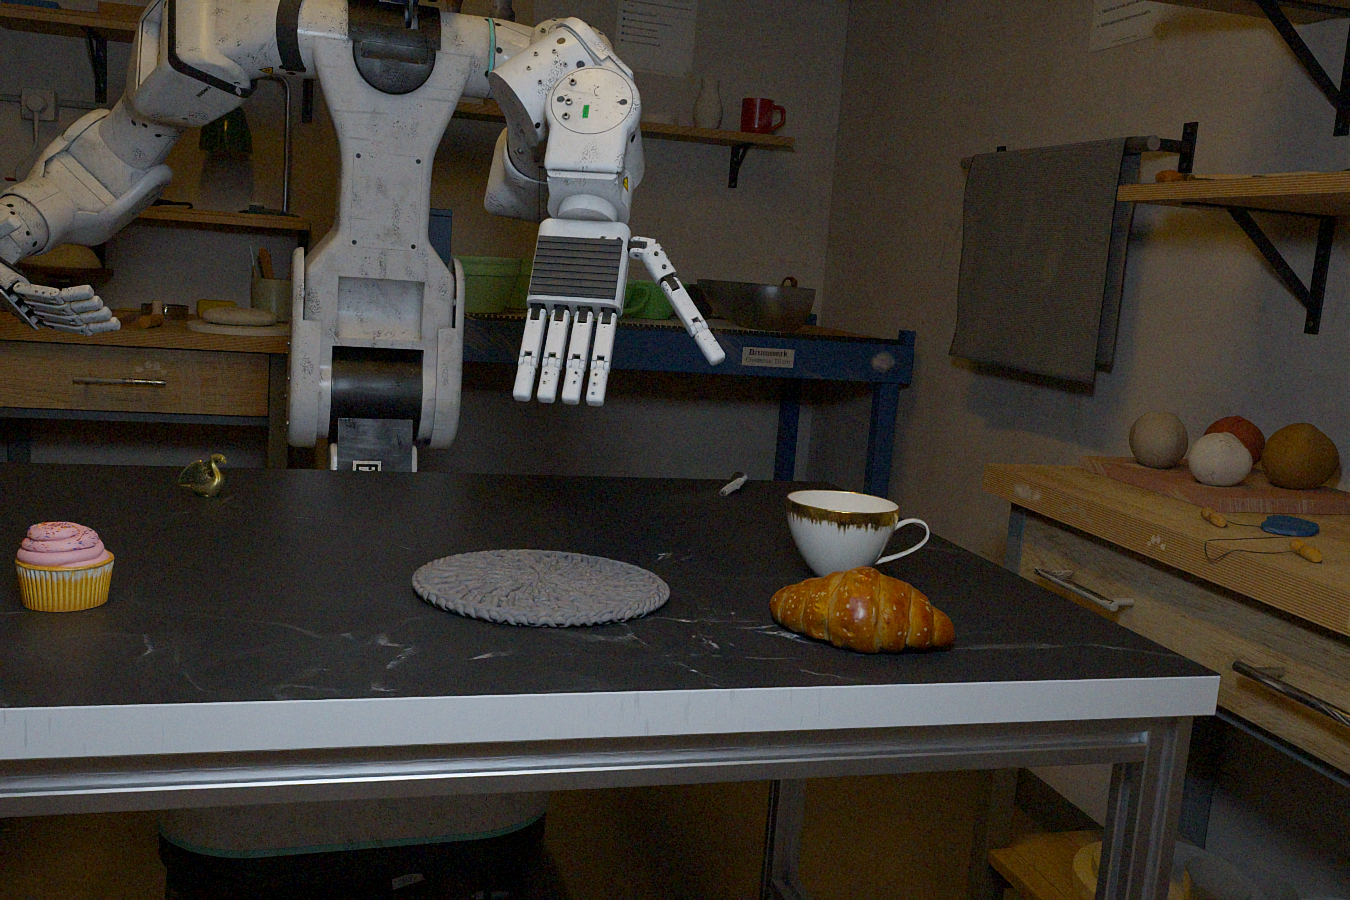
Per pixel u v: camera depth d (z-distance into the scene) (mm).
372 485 1359
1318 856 1707
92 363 2497
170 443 3091
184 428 3094
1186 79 2025
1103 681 880
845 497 1141
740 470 3501
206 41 1494
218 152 3013
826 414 3432
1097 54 2264
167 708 706
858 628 880
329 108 1545
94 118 1664
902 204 3018
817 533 1058
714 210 3361
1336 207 1563
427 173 1597
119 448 3062
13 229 1273
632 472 3419
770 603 963
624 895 1985
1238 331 1890
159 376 2534
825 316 3462
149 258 3010
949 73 2808
